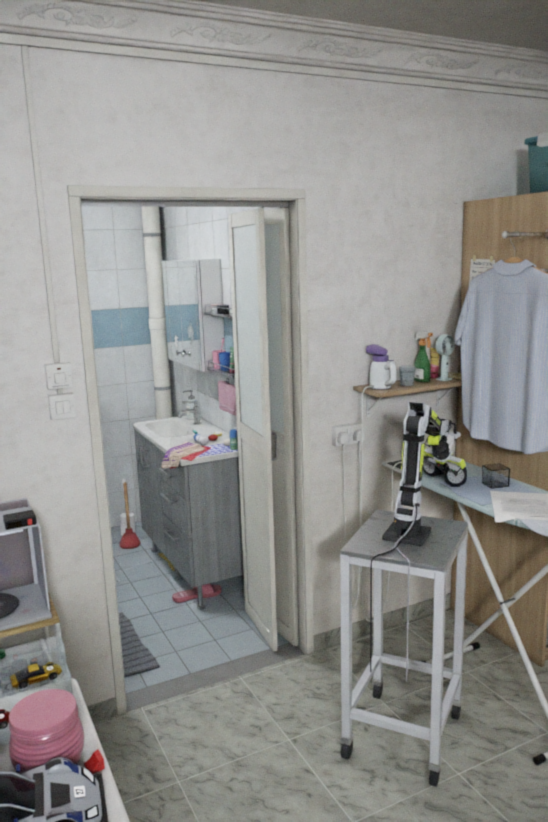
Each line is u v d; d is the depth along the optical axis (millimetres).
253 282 2872
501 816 2221
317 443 2959
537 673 2960
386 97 2783
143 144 2384
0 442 2361
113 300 4423
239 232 2971
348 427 2975
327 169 2725
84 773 875
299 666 3062
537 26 2620
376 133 2794
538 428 2567
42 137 2235
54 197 2287
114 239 4352
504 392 2693
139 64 2327
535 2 2362
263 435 2940
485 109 3018
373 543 2352
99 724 2721
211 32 2372
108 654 2704
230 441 3471
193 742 2603
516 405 2668
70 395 2405
